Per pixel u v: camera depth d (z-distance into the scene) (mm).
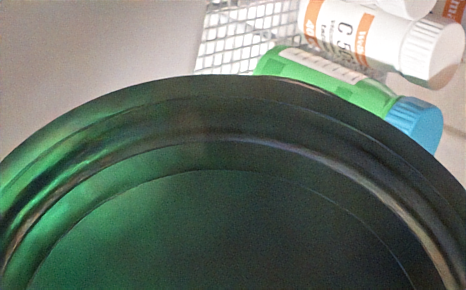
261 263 112
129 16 307
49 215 112
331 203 111
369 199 110
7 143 288
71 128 109
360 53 448
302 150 109
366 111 106
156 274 113
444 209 108
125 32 309
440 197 108
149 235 113
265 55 455
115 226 113
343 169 109
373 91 424
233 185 112
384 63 444
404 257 110
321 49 496
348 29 448
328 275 112
